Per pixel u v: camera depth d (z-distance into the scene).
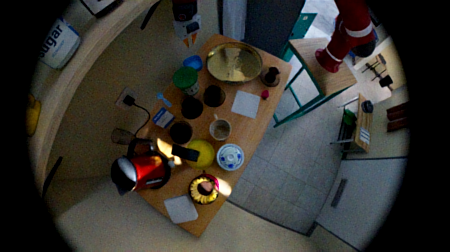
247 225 0.849
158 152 0.537
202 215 0.482
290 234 0.949
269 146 1.402
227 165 0.455
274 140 1.413
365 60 1.284
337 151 1.304
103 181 0.428
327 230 0.848
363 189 0.728
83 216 0.215
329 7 2.161
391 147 0.576
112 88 0.353
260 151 1.396
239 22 0.757
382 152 0.670
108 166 0.478
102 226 0.240
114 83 0.351
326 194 1.189
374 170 0.695
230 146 0.479
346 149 1.248
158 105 0.615
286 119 1.103
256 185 1.310
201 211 0.487
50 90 0.114
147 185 0.392
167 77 0.604
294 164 1.328
